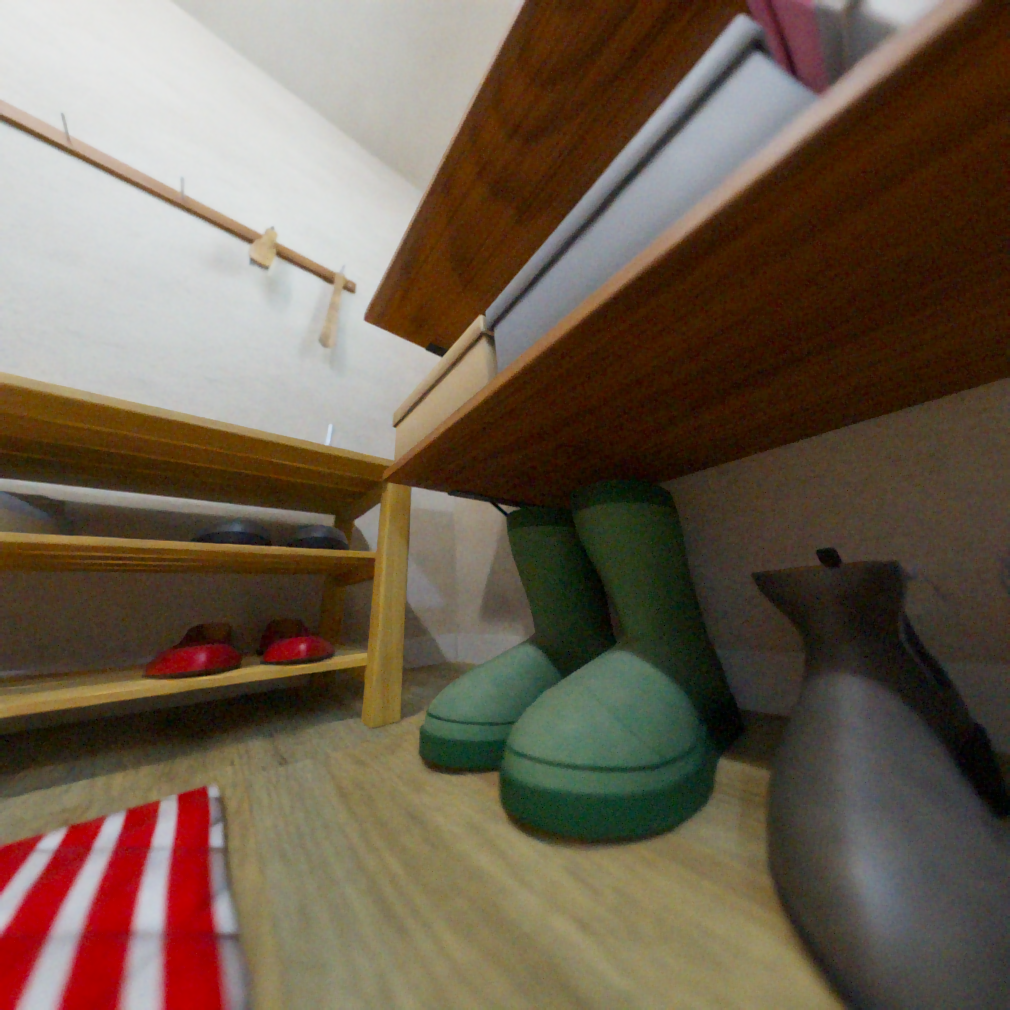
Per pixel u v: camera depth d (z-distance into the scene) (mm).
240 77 1159
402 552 472
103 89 836
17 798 258
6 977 117
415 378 1109
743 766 251
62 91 773
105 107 821
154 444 413
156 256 758
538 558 424
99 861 172
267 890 159
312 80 1273
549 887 153
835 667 194
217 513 643
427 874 164
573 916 139
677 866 161
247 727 397
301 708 466
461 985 115
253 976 122
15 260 606
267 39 1177
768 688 360
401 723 384
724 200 150
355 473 530
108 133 800
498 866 167
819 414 334
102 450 421
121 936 130
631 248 197
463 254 465
